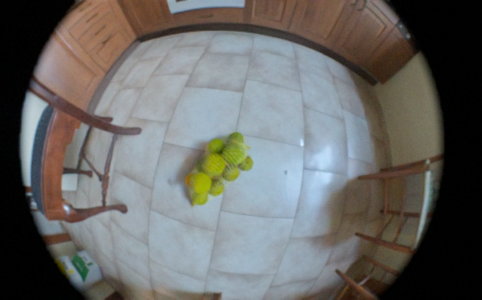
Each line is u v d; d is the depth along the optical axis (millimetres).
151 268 336
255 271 355
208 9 512
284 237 399
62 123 110
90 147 506
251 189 457
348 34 366
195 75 604
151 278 310
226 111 541
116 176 463
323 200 433
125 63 713
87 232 327
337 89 597
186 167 480
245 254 384
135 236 385
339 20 308
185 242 397
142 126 531
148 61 677
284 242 393
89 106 514
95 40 274
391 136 478
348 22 275
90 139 522
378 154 476
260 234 408
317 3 279
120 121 545
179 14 534
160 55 686
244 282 335
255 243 398
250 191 455
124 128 405
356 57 497
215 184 380
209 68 617
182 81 595
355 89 613
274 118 532
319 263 337
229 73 603
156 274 326
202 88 578
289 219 421
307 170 471
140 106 564
